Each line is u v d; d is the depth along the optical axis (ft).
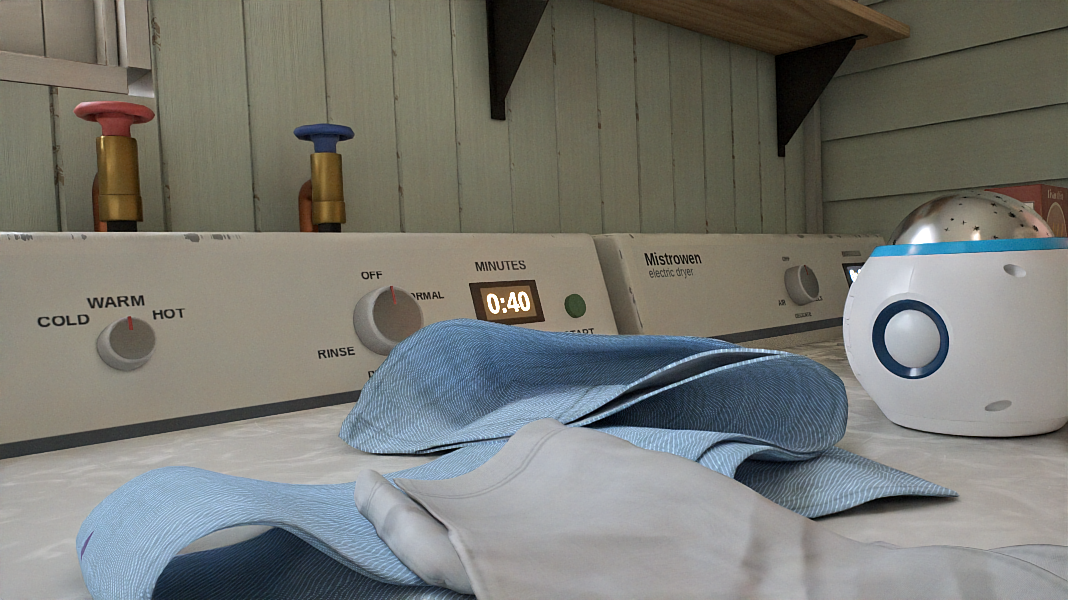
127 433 1.594
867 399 1.592
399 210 2.862
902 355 1.225
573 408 1.253
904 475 0.992
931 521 0.849
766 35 4.202
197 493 0.660
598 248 2.869
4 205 2.038
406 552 0.678
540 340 1.404
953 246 1.200
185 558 0.804
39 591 0.757
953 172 4.319
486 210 3.138
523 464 0.950
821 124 4.857
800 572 0.636
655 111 3.868
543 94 3.350
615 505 0.784
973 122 4.245
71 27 2.286
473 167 3.092
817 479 0.962
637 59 3.774
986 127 4.198
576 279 2.595
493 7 3.142
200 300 1.768
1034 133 4.034
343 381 1.940
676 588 0.601
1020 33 4.041
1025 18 4.025
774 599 0.581
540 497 0.867
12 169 2.050
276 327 1.867
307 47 2.613
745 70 4.416
